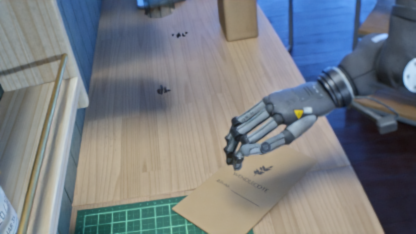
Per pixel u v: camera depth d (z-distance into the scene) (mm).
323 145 770
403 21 479
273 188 718
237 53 1074
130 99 1023
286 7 3158
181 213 722
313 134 798
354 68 566
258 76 979
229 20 1083
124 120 966
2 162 446
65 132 460
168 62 1113
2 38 509
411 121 1919
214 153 822
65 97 513
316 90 592
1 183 421
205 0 1366
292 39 2654
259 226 674
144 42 1229
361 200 659
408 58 485
